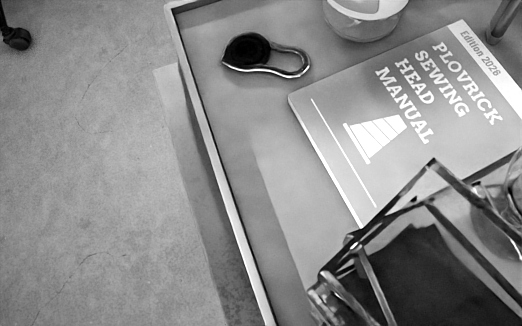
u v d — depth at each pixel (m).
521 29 0.487
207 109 0.447
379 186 0.397
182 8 0.500
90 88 1.587
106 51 1.658
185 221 1.369
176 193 1.410
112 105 1.555
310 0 0.508
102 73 1.615
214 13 0.501
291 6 0.504
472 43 0.464
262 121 0.440
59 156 1.471
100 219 1.374
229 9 0.504
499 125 0.421
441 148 0.412
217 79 0.462
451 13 0.497
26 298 1.268
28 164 1.459
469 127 0.421
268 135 0.434
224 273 0.407
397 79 0.445
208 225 0.428
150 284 1.286
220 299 0.397
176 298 1.268
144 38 1.681
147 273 1.300
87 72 1.618
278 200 0.405
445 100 0.434
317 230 0.392
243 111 0.446
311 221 0.396
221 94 0.454
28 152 1.478
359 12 0.431
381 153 0.411
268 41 0.475
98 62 1.637
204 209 0.435
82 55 1.653
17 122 1.530
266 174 0.416
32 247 1.335
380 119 0.426
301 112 0.430
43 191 1.416
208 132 0.425
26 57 1.655
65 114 1.542
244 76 0.464
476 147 0.411
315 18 0.496
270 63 0.470
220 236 0.423
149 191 1.413
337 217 0.397
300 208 0.401
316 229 0.393
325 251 0.384
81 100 1.566
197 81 0.462
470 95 0.436
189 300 1.265
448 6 0.502
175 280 1.291
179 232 1.354
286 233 0.391
